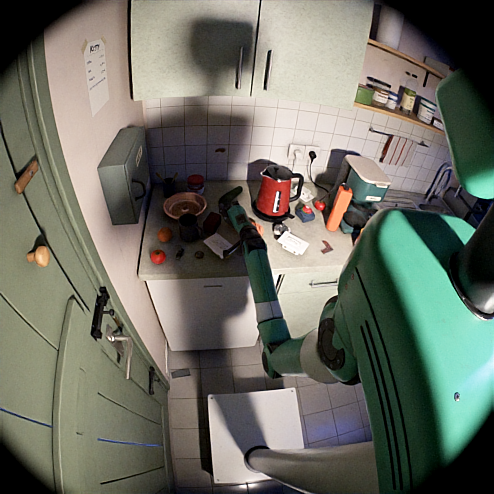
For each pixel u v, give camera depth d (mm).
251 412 1198
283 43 648
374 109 937
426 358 115
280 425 1153
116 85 644
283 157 1347
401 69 922
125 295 847
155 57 645
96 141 565
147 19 530
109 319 675
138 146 716
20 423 192
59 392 299
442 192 1615
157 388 1211
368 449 232
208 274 1023
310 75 743
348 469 227
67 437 272
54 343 337
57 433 255
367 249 176
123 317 763
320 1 509
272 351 657
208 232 1152
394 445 111
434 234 183
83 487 264
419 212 202
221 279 1096
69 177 420
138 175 739
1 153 205
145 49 615
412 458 92
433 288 145
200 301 1208
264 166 1381
